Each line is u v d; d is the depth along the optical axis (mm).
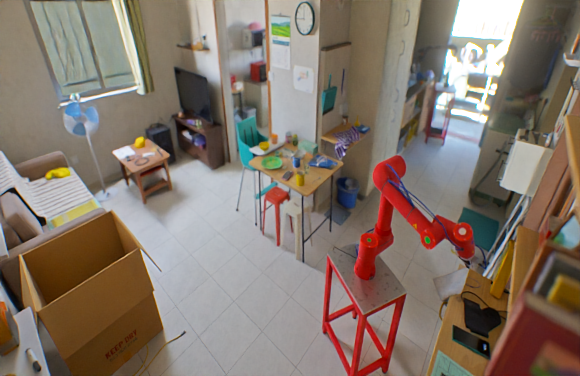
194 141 4386
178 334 2297
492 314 1371
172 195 3861
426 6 4909
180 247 3079
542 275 736
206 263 2899
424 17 4981
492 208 3622
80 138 3706
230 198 3806
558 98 2821
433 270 2819
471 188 3781
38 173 3292
